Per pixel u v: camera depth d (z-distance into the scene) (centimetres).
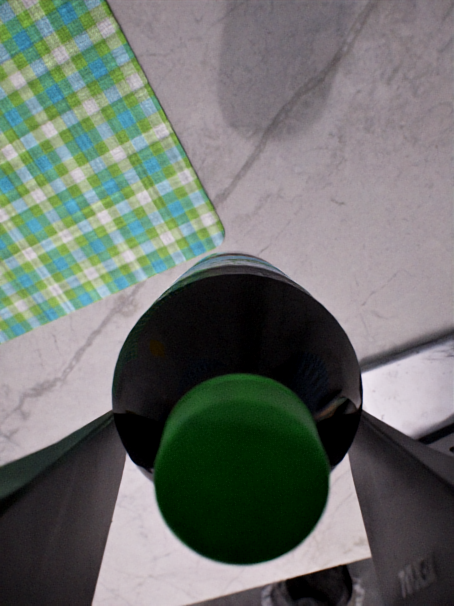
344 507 46.7
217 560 8.6
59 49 29.0
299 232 34.0
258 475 8.3
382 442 11.5
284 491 8.4
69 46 28.9
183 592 53.8
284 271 35.4
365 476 13.0
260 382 9.4
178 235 34.2
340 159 31.6
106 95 30.1
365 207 33.0
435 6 27.5
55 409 42.2
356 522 47.6
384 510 11.6
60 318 37.9
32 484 8.7
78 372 40.3
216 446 8.3
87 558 11.6
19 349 39.4
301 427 8.3
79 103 30.4
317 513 8.5
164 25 28.4
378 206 32.9
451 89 29.4
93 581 12.1
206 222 33.7
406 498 10.2
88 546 11.6
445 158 31.3
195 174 32.2
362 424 13.1
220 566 51.5
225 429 8.2
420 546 9.6
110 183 32.6
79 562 11.1
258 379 9.5
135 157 31.8
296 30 28.3
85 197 33.1
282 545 8.6
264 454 8.3
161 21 28.3
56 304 37.1
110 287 36.3
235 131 31.0
